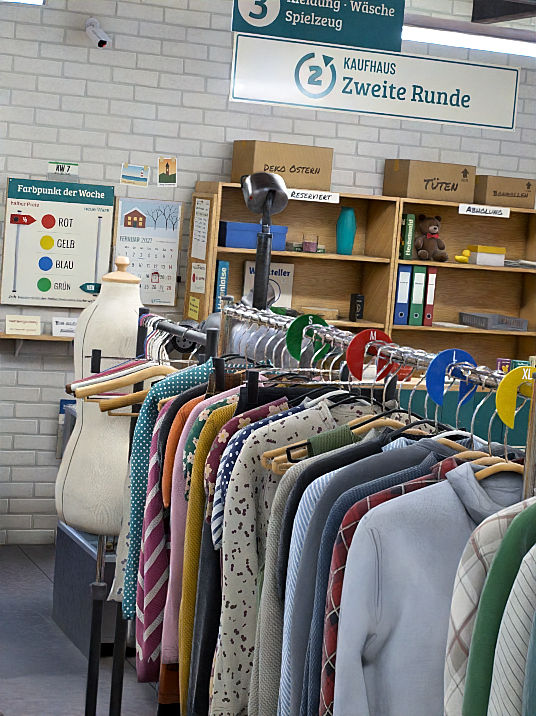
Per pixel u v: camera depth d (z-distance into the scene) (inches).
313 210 320.59
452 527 89.57
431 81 327.80
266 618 98.76
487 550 77.78
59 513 165.97
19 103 296.04
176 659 119.92
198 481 114.07
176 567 118.80
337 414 109.10
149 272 309.36
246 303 238.28
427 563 89.75
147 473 128.83
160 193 308.78
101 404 139.90
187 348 213.80
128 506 141.39
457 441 99.48
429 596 89.61
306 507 95.32
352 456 98.04
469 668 76.39
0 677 223.31
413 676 89.22
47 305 301.51
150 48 304.42
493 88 333.54
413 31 254.77
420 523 88.68
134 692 221.67
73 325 301.89
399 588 88.39
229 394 119.08
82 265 303.16
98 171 303.46
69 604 246.14
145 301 309.79
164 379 128.98
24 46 295.09
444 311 334.94
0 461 303.19
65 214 300.65
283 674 96.33
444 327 321.39
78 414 165.61
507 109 335.44
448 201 318.93
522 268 326.47
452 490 89.03
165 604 126.13
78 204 301.37
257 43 312.24
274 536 98.41
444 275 333.88
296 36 201.22
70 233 301.48
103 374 153.30
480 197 325.92
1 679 222.44
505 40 259.66
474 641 76.21
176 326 146.31
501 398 88.47
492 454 96.34
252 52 312.07
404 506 88.05
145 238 308.19
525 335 339.33
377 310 319.01
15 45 294.42
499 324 339.26
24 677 224.25
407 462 94.50
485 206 320.46
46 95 297.83
